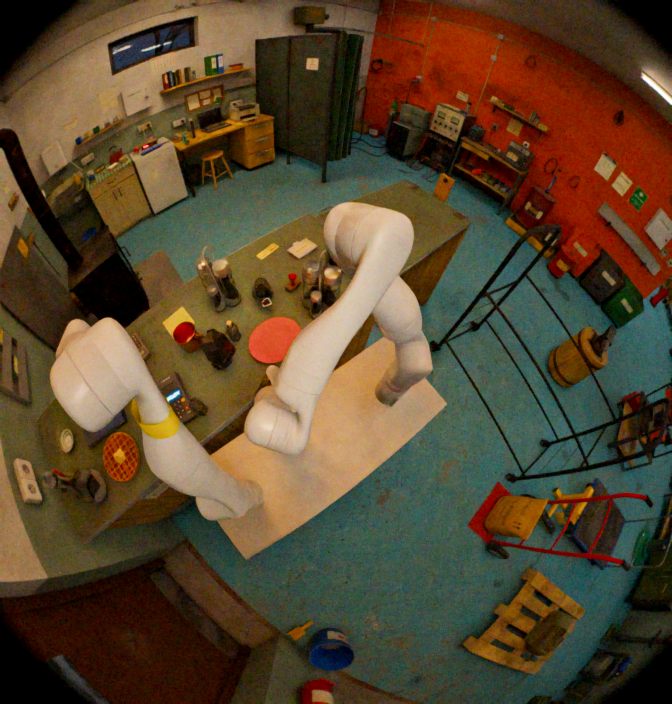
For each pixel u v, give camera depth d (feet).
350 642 3.455
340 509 4.979
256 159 9.725
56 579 0.806
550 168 8.131
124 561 2.155
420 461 5.581
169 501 3.392
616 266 8.017
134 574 2.666
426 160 11.644
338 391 3.079
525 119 6.954
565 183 8.020
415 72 8.884
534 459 5.732
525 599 3.544
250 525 2.309
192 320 3.087
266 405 1.301
